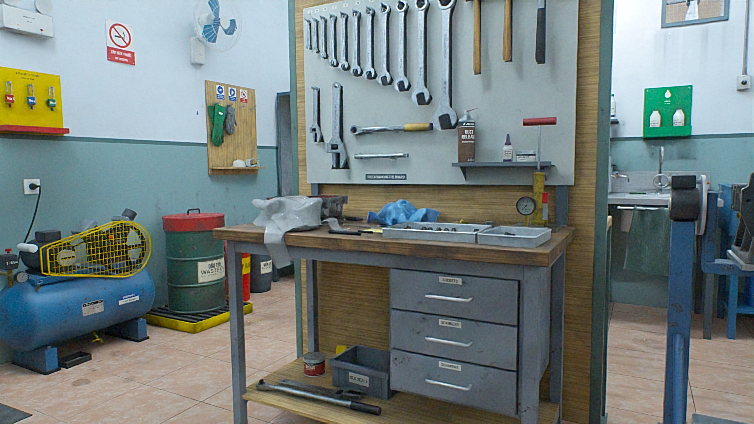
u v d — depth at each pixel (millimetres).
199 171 3904
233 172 4205
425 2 1935
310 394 1843
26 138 2801
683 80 3496
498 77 1854
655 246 3000
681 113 3456
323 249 1647
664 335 3082
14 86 2728
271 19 4593
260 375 2547
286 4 4776
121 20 3283
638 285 3739
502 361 1386
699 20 3413
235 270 1845
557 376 1793
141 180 3454
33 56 2819
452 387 1427
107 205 3240
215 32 3595
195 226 3311
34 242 2713
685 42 3472
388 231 1549
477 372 1424
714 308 3520
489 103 1879
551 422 1670
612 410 2148
